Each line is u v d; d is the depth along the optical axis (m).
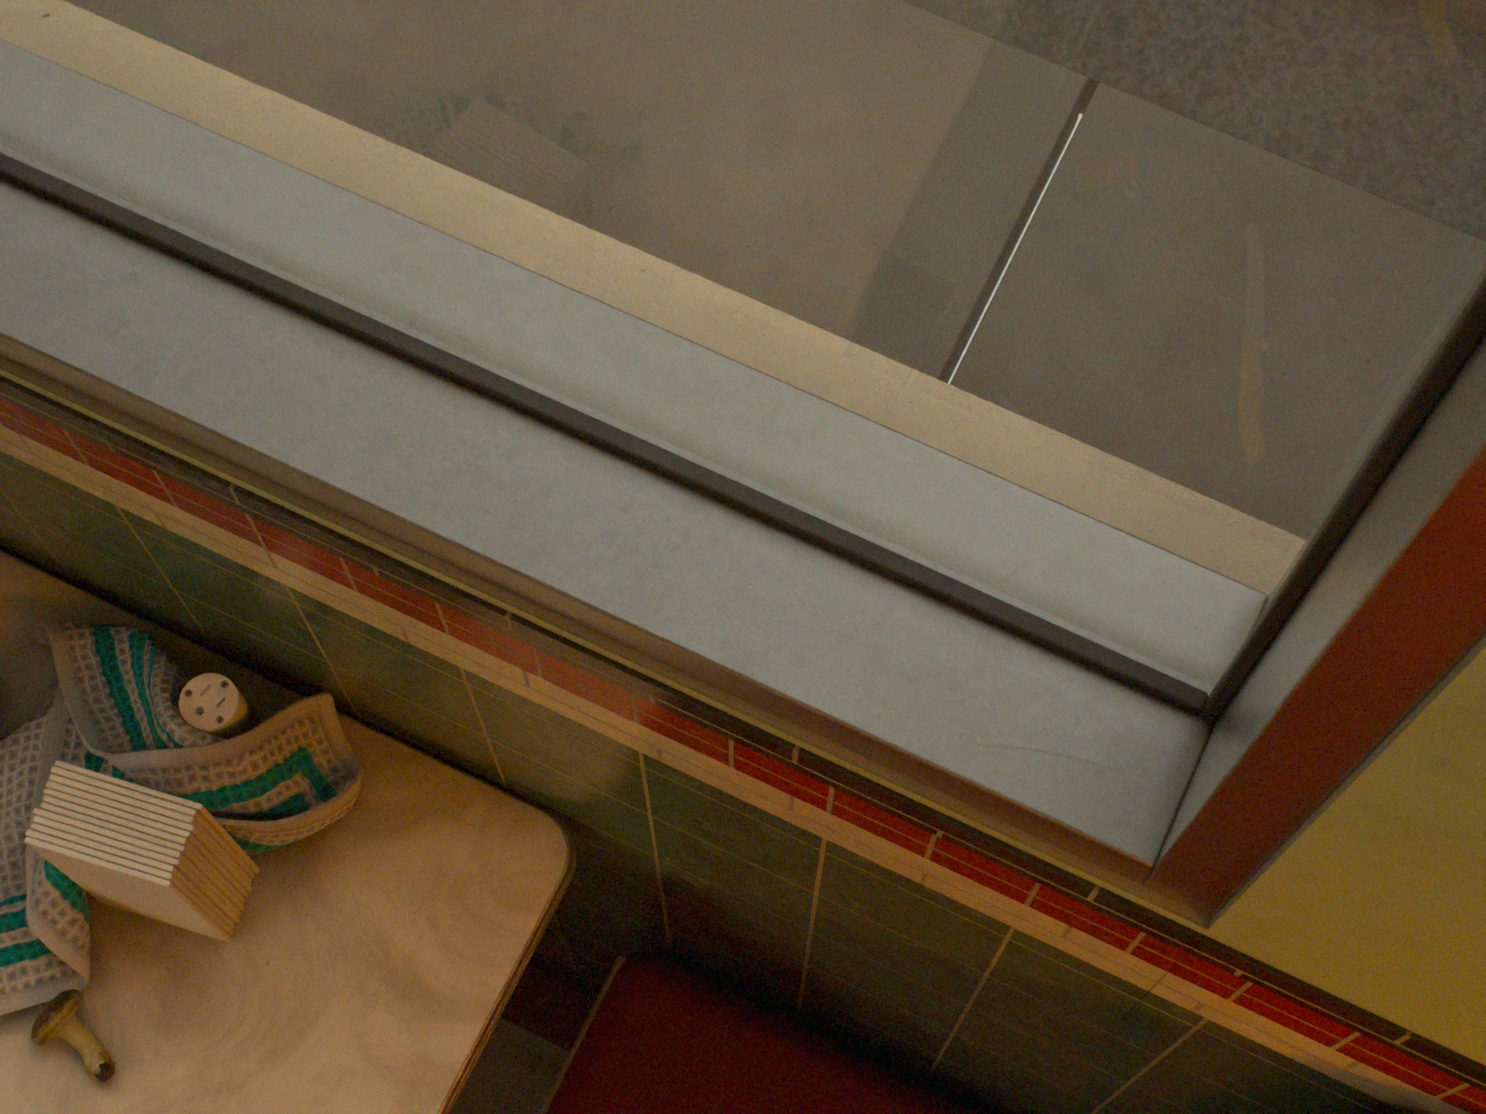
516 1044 2.123
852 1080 1.657
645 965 1.689
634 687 1.074
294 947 1.392
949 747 0.999
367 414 1.054
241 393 1.057
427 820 1.421
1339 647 0.689
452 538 1.032
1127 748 1.000
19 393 1.111
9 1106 1.357
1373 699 0.712
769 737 1.047
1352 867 0.845
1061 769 0.996
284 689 1.450
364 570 1.115
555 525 1.035
